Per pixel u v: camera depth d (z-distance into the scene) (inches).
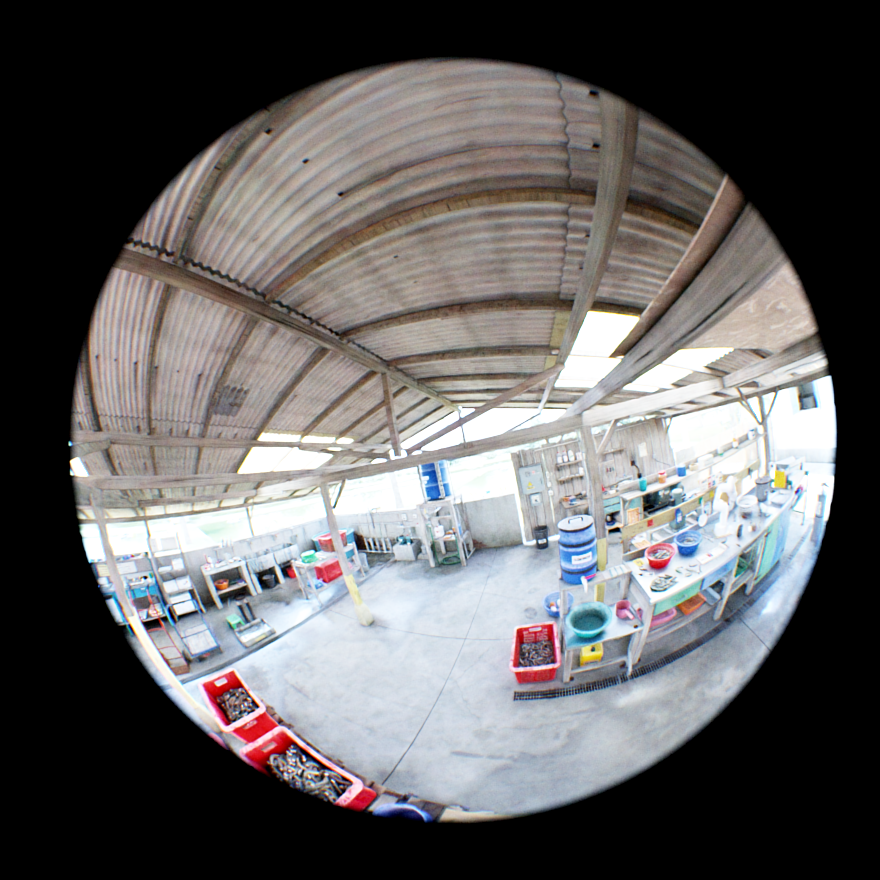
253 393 61.13
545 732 17.21
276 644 55.65
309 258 27.72
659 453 134.47
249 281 27.16
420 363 95.40
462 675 50.75
